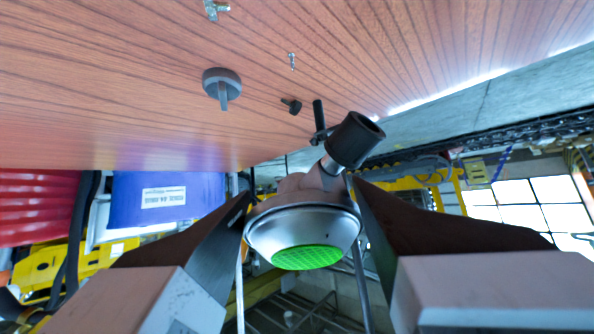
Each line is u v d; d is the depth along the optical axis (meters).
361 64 0.205
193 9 0.128
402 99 0.300
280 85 0.227
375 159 5.375
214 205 0.934
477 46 0.196
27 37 0.135
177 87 0.209
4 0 0.112
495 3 0.149
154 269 0.060
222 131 0.350
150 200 0.755
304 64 0.195
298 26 0.150
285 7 0.134
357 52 0.186
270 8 0.134
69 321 0.051
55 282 0.729
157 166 0.567
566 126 4.066
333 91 0.253
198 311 0.063
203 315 0.065
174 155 0.471
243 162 0.647
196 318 0.062
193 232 0.078
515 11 0.159
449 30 0.171
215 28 0.144
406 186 5.145
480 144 4.965
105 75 0.179
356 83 0.240
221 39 0.154
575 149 6.171
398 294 0.050
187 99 0.234
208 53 0.167
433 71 0.233
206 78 0.184
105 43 0.146
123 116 0.258
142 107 0.241
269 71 0.199
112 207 0.778
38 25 0.128
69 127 0.272
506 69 0.246
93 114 0.245
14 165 0.412
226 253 0.084
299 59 0.187
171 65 0.176
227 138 0.391
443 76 0.246
